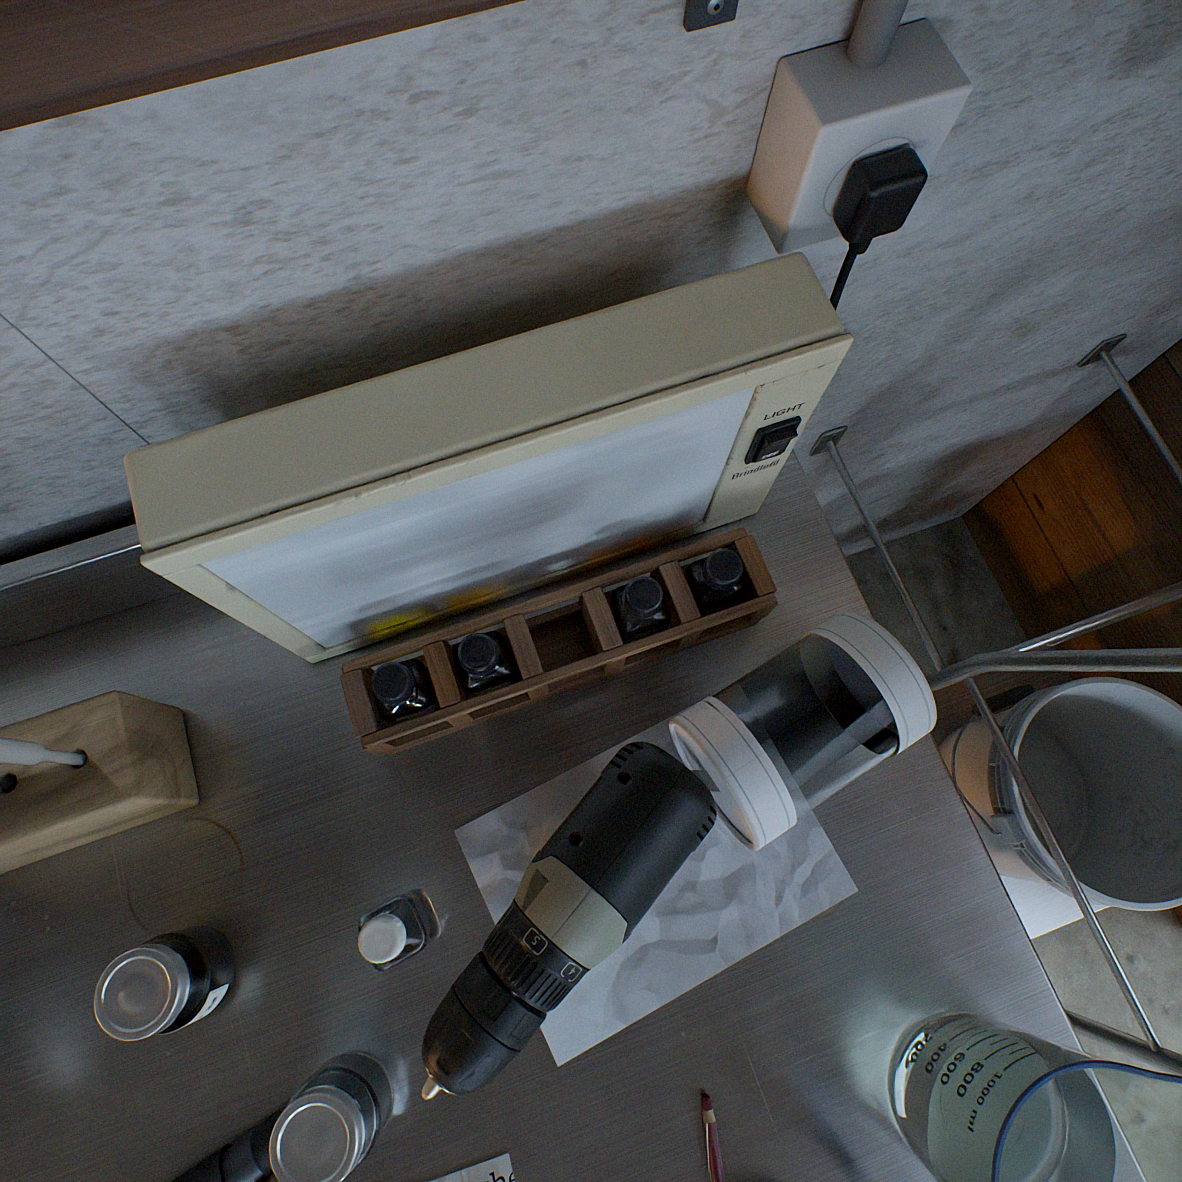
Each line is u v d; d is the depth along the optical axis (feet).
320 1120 1.396
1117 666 1.972
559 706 1.860
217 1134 1.590
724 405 1.356
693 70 1.181
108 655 1.887
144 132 0.982
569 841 1.144
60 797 1.519
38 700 1.853
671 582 1.728
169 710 1.780
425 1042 1.099
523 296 1.532
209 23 0.283
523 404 1.233
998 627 4.919
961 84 1.196
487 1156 1.583
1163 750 3.101
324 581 1.460
